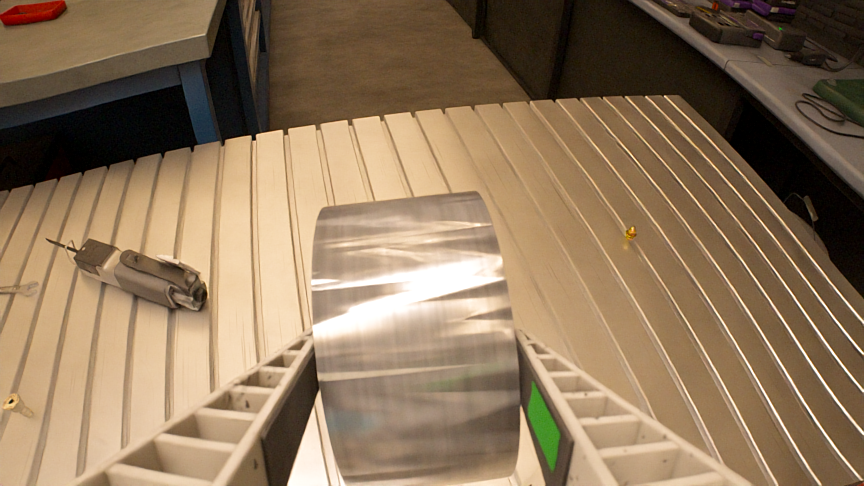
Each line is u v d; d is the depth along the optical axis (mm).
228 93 1547
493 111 839
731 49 1031
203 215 641
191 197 665
